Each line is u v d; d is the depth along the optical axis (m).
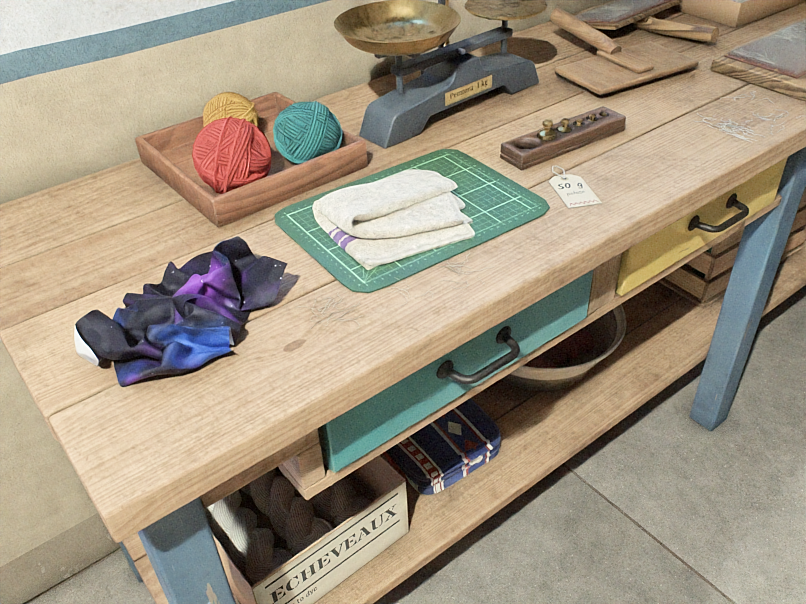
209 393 0.711
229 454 0.662
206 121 1.049
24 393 1.184
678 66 1.235
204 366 0.741
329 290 0.830
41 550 1.361
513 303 0.832
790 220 1.343
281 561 1.163
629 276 1.067
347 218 0.858
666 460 1.604
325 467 0.864
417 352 0.764
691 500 1.523
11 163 1.007
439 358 0.870
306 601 1.143
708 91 1.205
